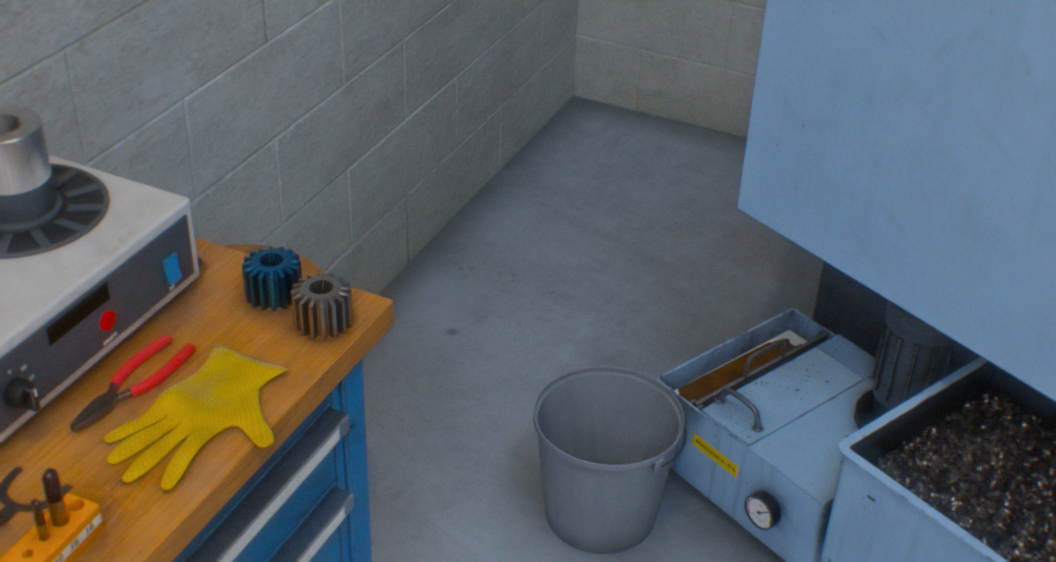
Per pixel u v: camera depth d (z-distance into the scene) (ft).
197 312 5.543
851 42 7.298
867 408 8.515
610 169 12.344
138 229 5.252
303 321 5.374
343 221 9.823
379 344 10.177
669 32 12.638
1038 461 7.789
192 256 5.562
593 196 11.961
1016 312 7.050
